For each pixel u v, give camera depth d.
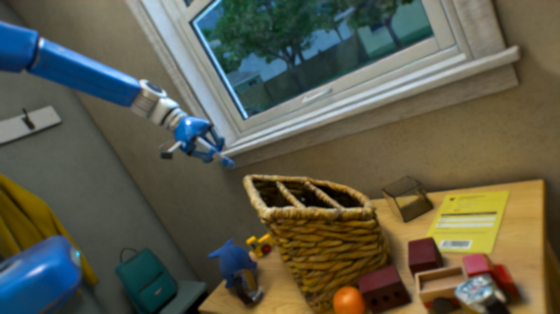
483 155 0.819
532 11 0.651
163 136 1.561
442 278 0.596
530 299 0.527
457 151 0.848
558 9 0.636
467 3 0.687
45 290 0.461
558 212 0.792
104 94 0.745
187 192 1.685
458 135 0.829
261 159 1.245
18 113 1.655
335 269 0.690
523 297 0.533
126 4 1.244
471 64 0.714
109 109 1.716
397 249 0.776
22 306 0.446
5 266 0.560
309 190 0.940
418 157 0.913
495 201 0.763
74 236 1.705
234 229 1.607
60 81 0.686
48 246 0.580
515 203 0.728
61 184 1.713
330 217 0.669
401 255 0.751
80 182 1.774
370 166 1.011
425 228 0.796
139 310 1.708
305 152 1.126
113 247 1.819
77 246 1.594
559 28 0.645
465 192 0.851
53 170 1.701
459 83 0.761
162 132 1.549
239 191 1.440
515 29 0.675
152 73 1.381
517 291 0.524
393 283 0.613
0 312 0.436
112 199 1.866
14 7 1.729
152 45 1.273
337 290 0.696
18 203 1.475
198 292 1.705
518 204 0.722
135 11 1.239
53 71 0.669
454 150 0.851
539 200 0.705
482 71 0.703
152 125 1.567
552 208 0.794
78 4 1.433
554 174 0.759
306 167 1.157
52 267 0.475
